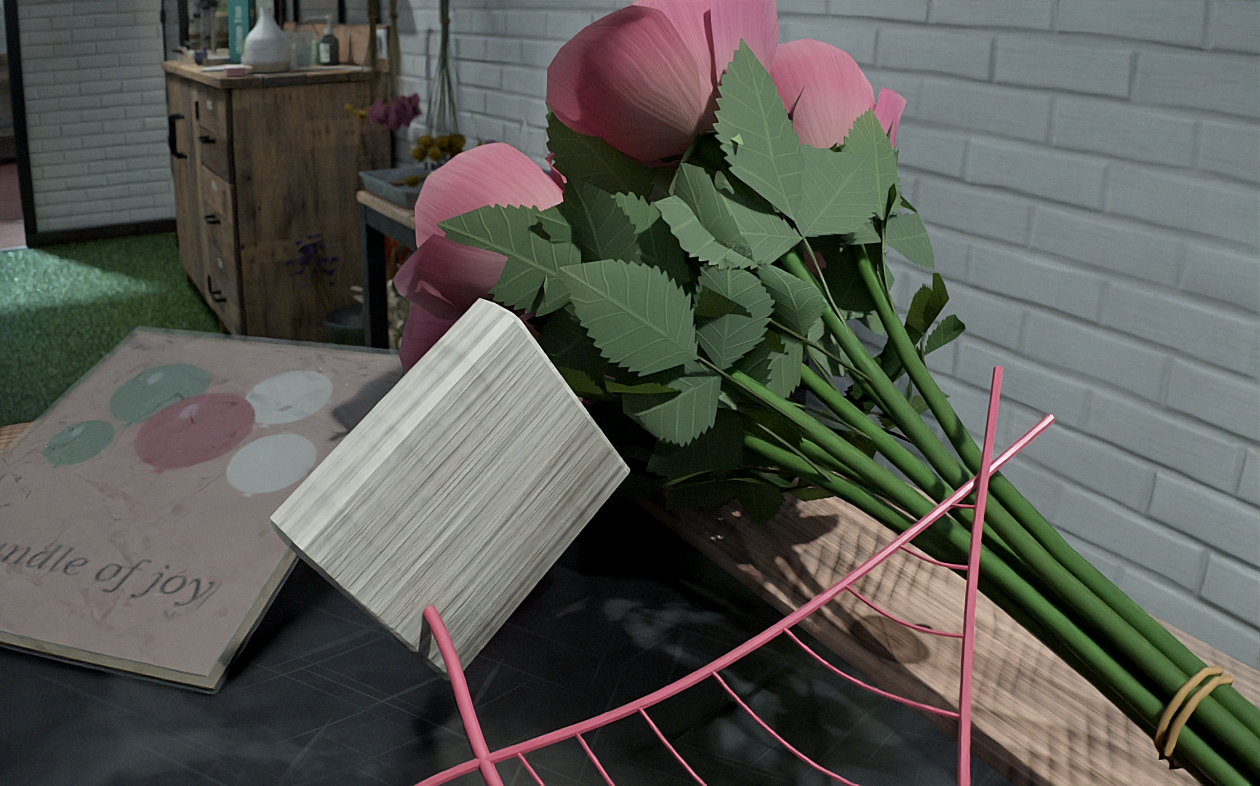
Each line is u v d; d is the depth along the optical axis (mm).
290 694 261
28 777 224
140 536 310
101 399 377
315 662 275
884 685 271
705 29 289
